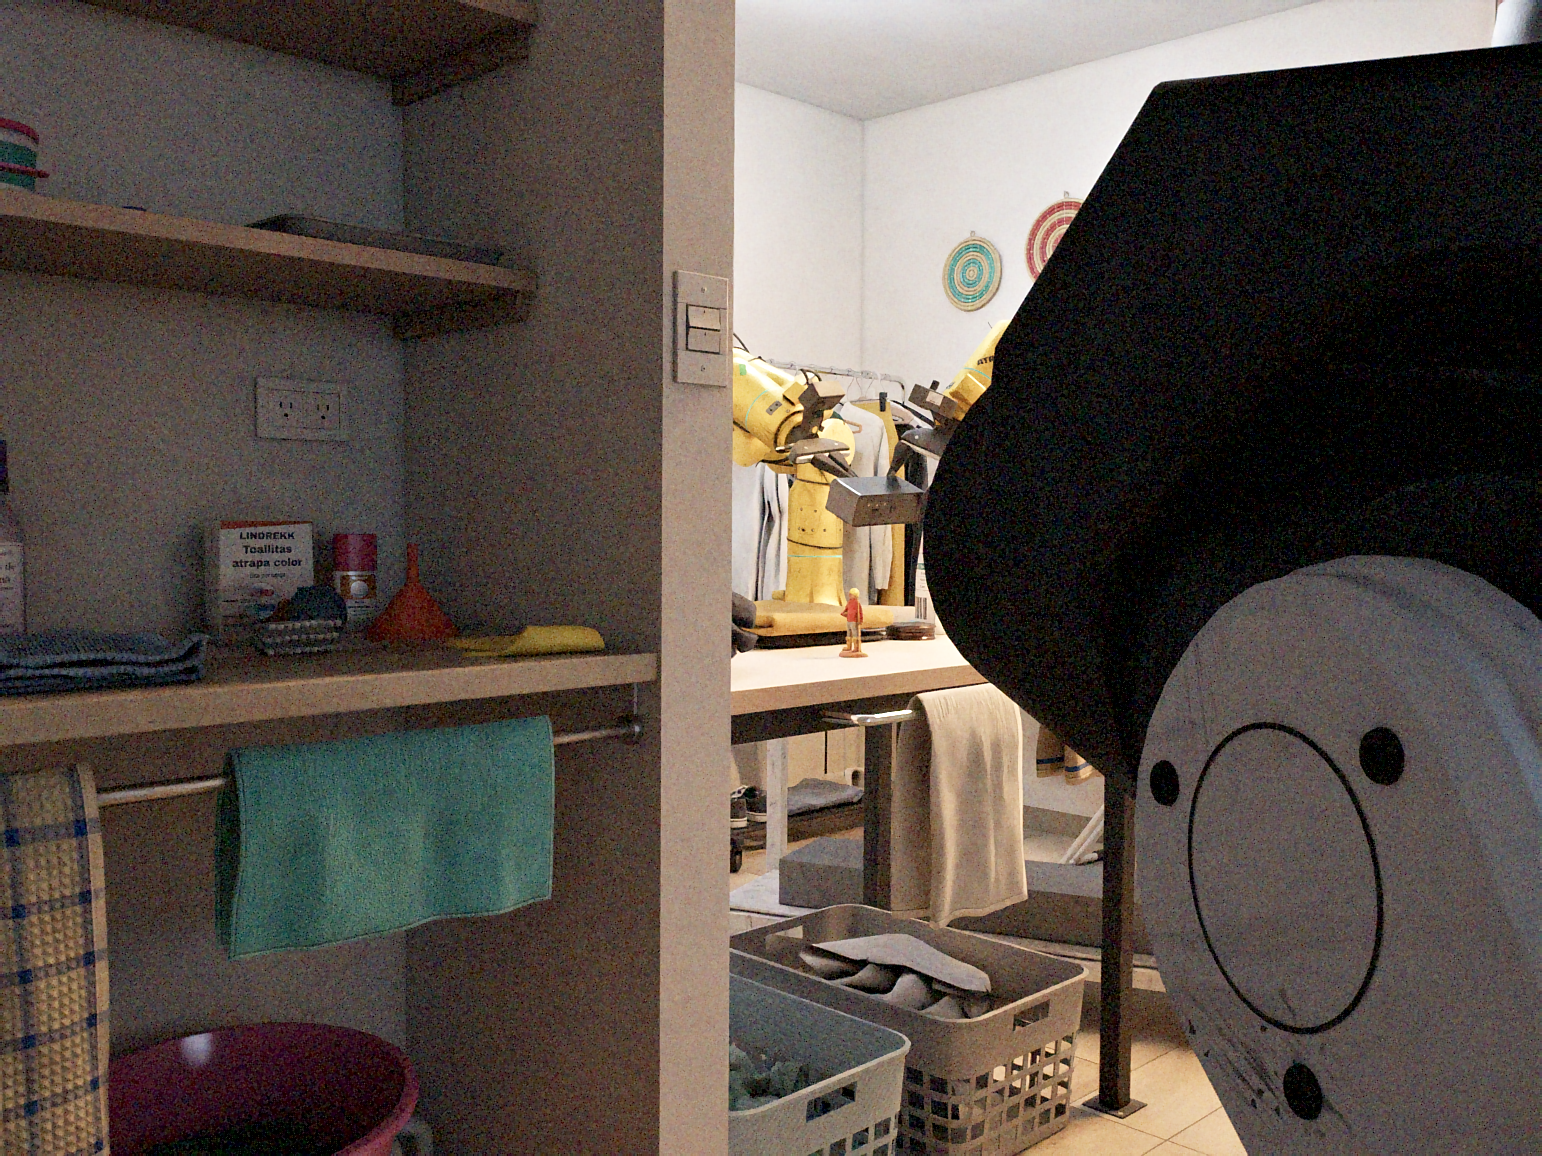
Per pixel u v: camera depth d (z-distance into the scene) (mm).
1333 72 210
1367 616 174
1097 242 276
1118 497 269
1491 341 334
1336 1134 176
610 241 1490
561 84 1545
